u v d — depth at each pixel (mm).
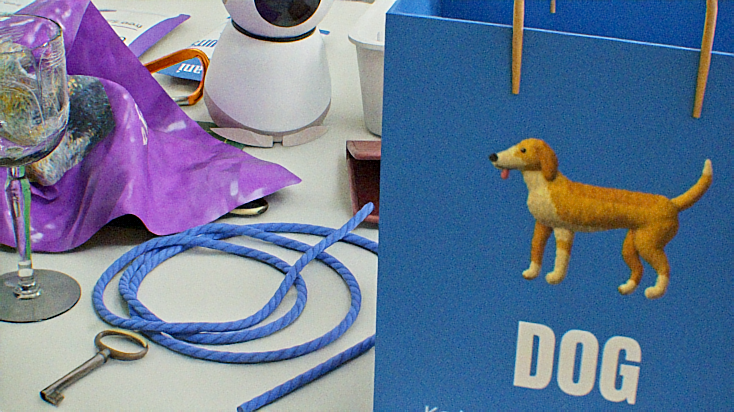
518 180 662
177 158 1051
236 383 812
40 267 920
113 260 931
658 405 695
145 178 951
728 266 654
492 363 708
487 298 693
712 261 655
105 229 968
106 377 812
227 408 790
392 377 727
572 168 653
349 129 1123
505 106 648
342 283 914
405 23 643
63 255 935
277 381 815
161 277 914
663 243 657
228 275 919
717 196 641
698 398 688
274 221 985
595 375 697
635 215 655
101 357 819
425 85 654
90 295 892
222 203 982
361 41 1066
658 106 630
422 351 716
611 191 653
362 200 994
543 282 682
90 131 987
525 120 649
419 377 723
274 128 1082
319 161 1071
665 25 729
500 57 639
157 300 889
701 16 722
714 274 657
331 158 1076
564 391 705
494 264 684
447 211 679
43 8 975
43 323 861
